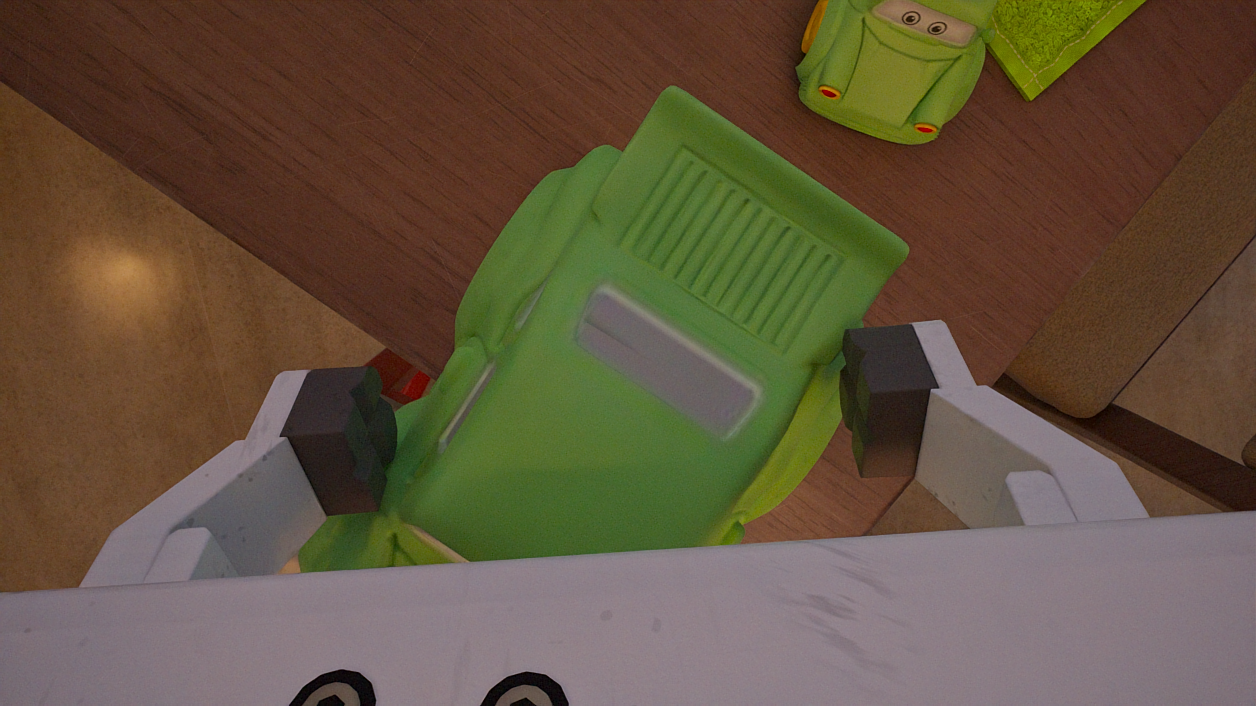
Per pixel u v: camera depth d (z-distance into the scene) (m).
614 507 0.117
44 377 1.119
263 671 0.081
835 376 0.142
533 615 0.083
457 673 0.079
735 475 0.121
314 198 0.365
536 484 0.117
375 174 0.364
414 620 0.084
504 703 0.076
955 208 0.379
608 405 0.118
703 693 0.075
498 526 0.118
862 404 0.122
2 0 0.343
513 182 0.367
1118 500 0.096
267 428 0.122
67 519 1.160
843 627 0.079
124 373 1.123
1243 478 0.594
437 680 0.078
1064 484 0.099
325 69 0.354
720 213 0.131
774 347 0.131
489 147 0.364
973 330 0.391
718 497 0.120
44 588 1.179
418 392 0.942
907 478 0.405
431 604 0.085
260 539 0.120
